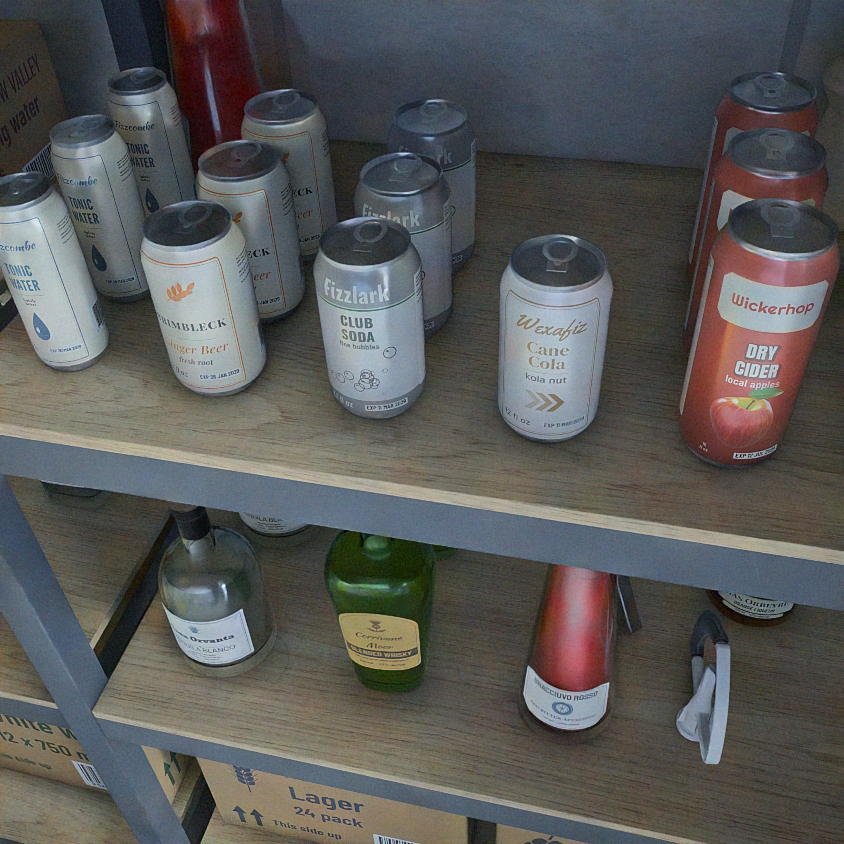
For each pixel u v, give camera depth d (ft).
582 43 2.623
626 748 2.830
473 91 2.793
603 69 2.659
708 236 1.881
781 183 1.723
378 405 1.955
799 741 2.827
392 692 2.997
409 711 2.946
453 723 2.910
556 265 1.727
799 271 1.529
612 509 1.804
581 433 1.962
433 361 2.154
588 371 1.803
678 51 2.577
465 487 1.860
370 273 1.749
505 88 2.764
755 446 1.795
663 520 1.779
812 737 2.835
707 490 1.831
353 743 2.873
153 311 2.337
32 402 2.097
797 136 1.823
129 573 3.389
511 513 1.855
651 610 3.192
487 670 3.044
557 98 2.748
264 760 2.940
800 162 1.753
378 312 1.792
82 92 3.117
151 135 2.327
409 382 1.949
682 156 2.779
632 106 2.712
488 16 2.634
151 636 3.186
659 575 1.882
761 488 1.830
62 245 1.965
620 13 2.545
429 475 1.888
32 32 2.649
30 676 3.087
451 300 2.194
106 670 3.139
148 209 2.472
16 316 2.342
